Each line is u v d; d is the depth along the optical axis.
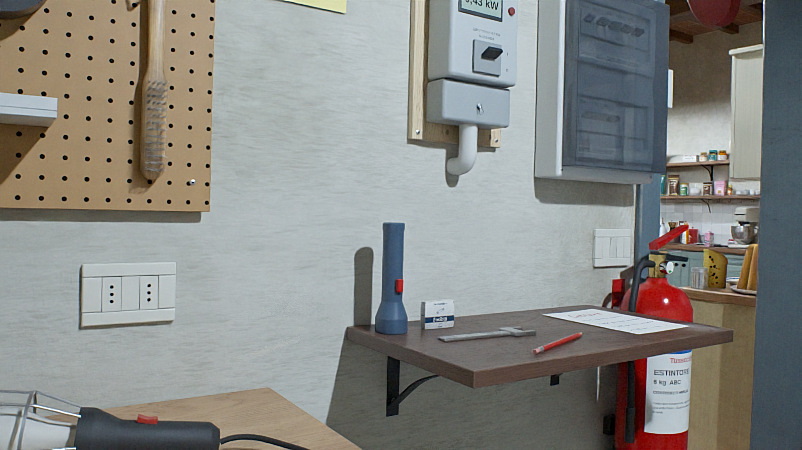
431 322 1.006
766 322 2.179
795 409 2.090
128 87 0.807
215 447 0.656
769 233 2.176
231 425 0.767
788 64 2.127
